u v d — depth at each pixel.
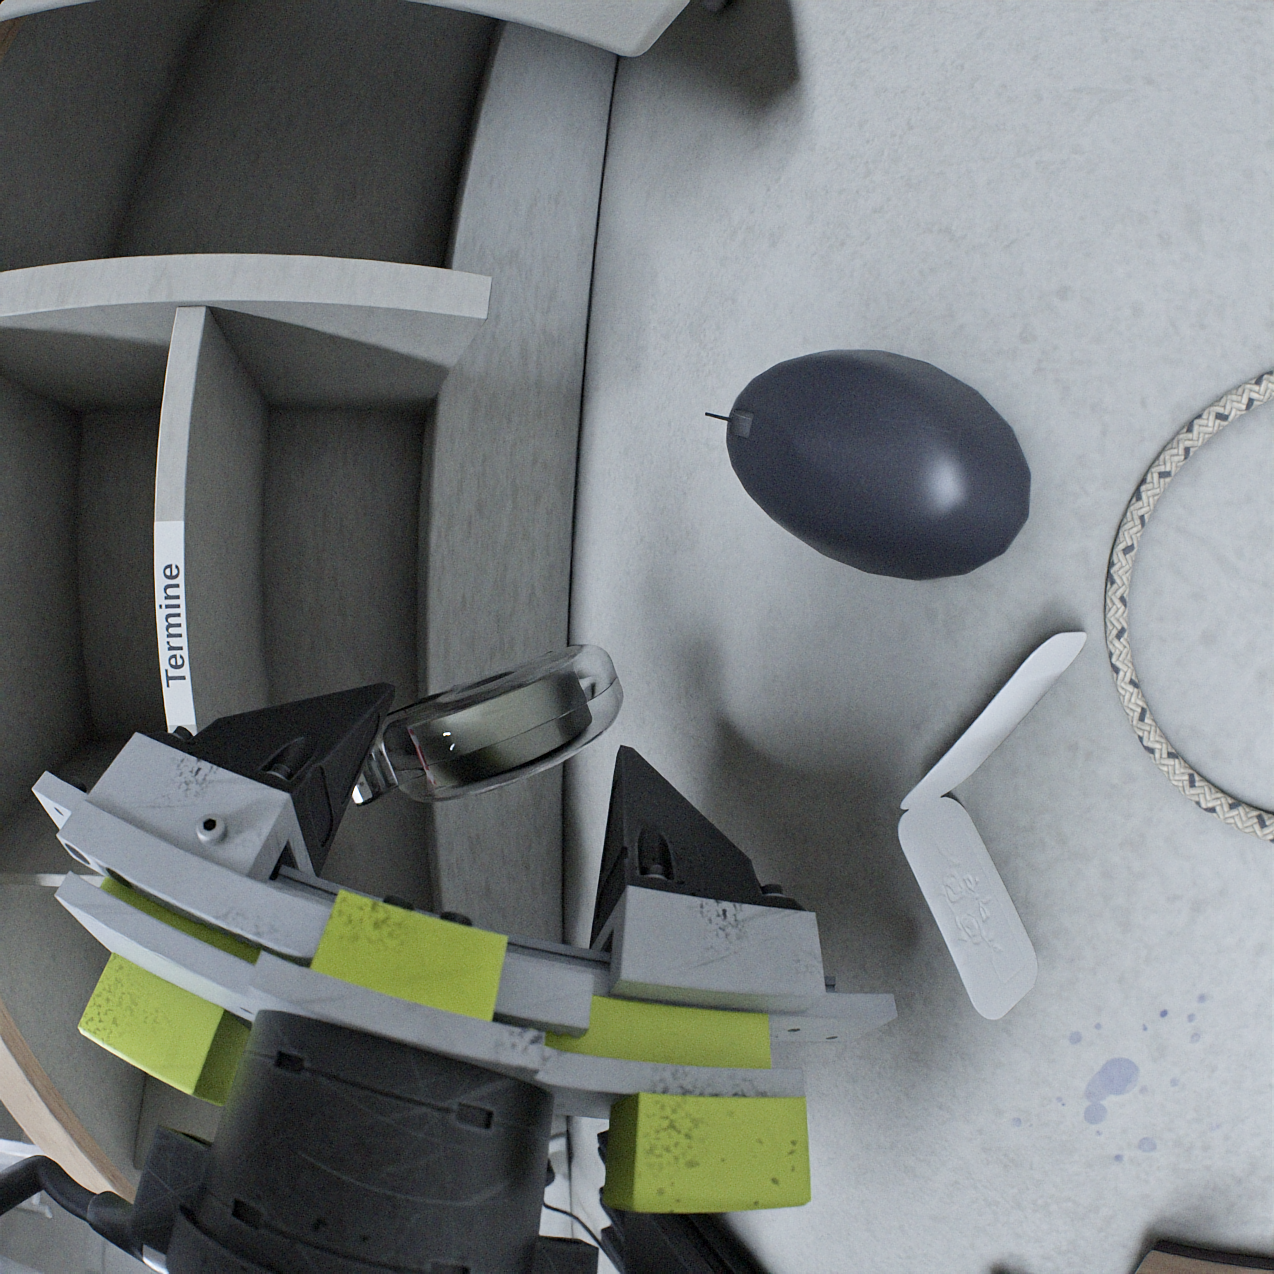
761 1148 0.067
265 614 0.317
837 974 0.167
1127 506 0.092
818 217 0.161
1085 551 0.102
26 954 0.138
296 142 0.251
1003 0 0.076
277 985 0.062
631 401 0.285
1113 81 0.064
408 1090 0.059
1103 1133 0.078
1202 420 0.071
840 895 0.168
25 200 0.106
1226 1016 0.062
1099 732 0.100
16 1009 0.116
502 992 0.082
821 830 0.177
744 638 0.212
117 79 0.125
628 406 0.288
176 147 0.208
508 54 0.256
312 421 0.310
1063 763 0.107
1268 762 0.065
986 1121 0.108
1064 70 0.073
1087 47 0.065
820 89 0.147
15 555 0.173
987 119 0.098
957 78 0.101
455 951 0.076
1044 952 0.105
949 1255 0.102
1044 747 0.112
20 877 0.126
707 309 0.222
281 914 0.078
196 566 0.164
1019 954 0.106
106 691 0.267
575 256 0.317
